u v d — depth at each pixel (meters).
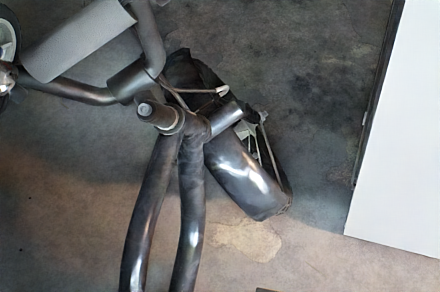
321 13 1.369
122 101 0.642
